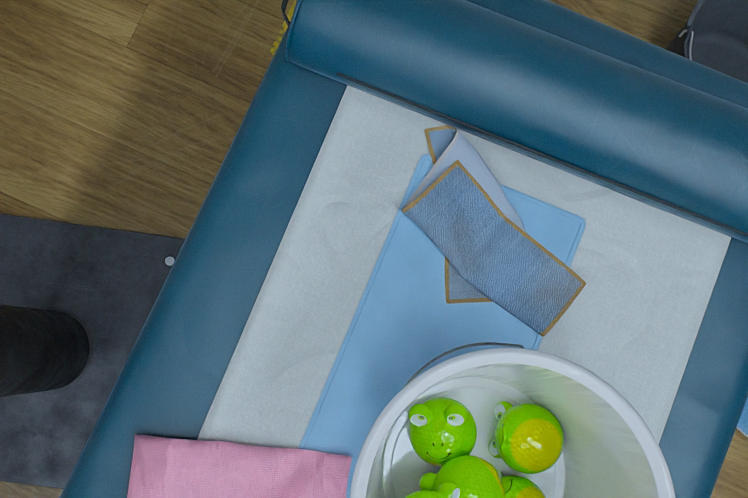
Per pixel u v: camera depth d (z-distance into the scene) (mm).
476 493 875
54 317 1599
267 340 1014
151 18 1823
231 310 1022
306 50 1018
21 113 1793
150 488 964
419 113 1054
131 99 1798
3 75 1805
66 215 1764
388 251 1027
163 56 1812
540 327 1000
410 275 1024
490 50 983
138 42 1816
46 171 1776
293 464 988
